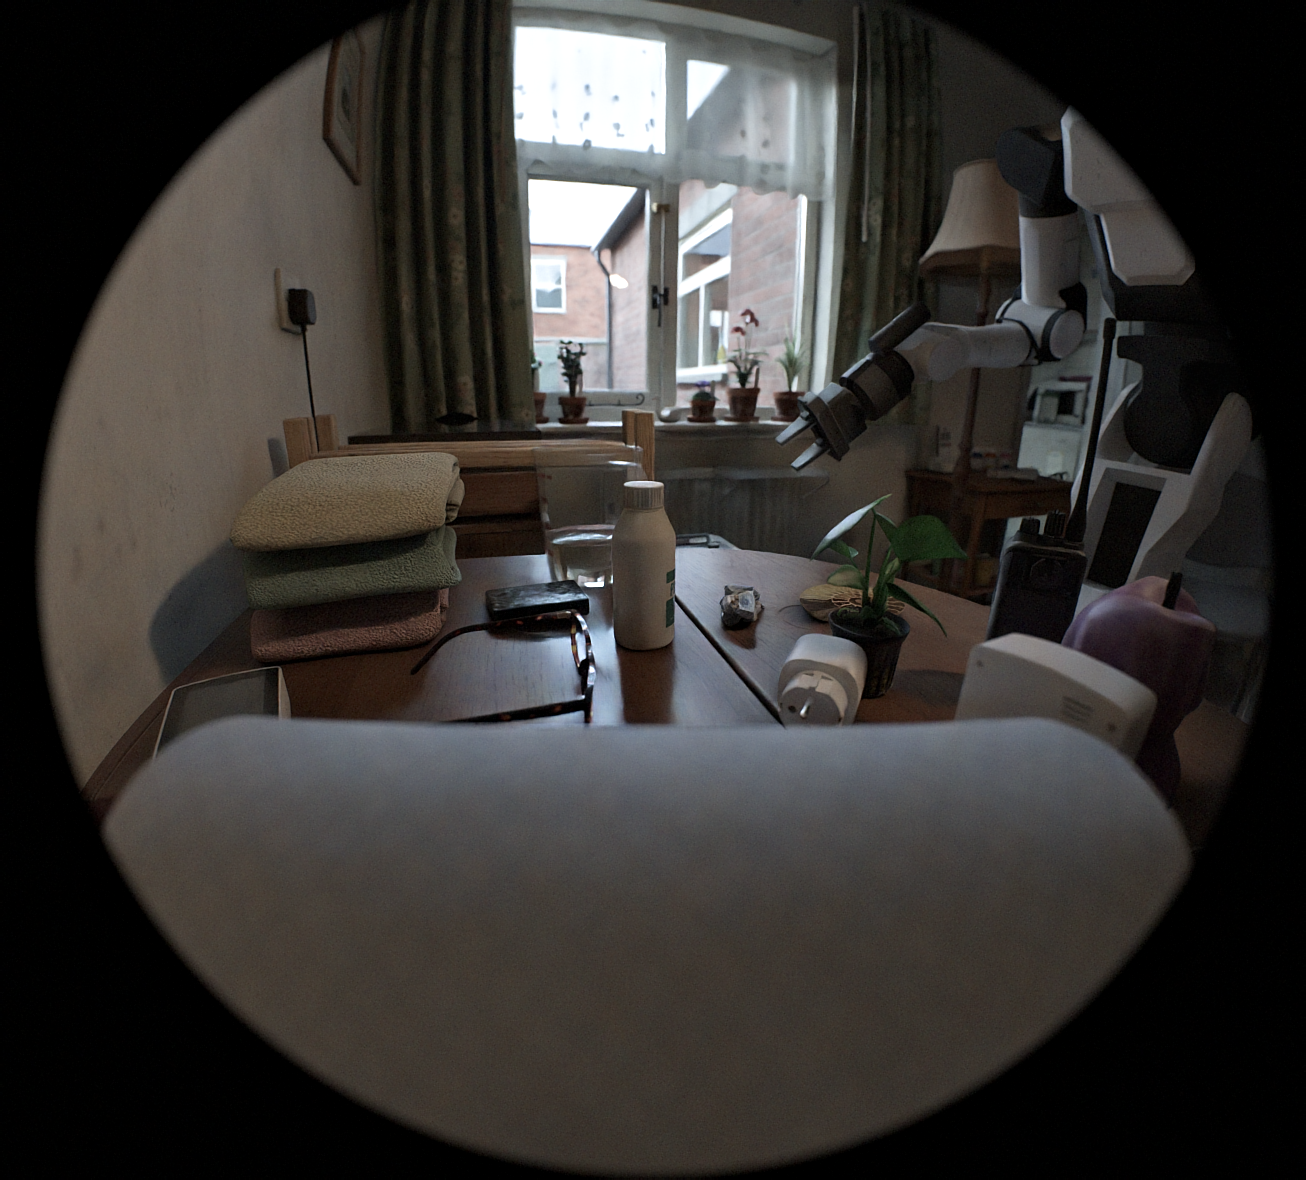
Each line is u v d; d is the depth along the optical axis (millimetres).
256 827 96
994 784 108
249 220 585
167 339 425
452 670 404
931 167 1635
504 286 1420
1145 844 92
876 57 1459
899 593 348
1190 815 239
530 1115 70
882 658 358
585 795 107
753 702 366
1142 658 231
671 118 1631
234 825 96
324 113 829
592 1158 69
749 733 135
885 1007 78
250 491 604
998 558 2450
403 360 1375
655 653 433
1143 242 514
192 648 455
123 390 362
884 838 98
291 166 710
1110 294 596
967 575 1914
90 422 320
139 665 372
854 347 1772
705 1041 76
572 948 83
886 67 1499
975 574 2020
